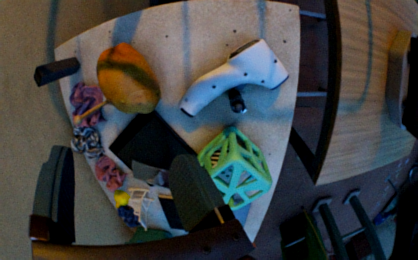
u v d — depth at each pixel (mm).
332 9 145
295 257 1296
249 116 254
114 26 193
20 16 81
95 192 380
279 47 195
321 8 647
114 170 328
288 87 223
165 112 263
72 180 71
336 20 147
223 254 55
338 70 187
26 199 146
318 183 294
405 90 118
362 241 2108
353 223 1958
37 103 195
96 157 315
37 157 196
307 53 833
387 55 135
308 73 897
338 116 216
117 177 336
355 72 173
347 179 1337
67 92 255
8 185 108
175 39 204
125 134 285
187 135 281
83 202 322
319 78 899
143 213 323
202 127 271
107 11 363
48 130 231
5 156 112
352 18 129
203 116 261
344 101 201
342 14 132
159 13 184
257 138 272
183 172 105
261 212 379
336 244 979
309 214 1661
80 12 253
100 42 206
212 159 259
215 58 215
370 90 180
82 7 252
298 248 1359
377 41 131
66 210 51
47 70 152
